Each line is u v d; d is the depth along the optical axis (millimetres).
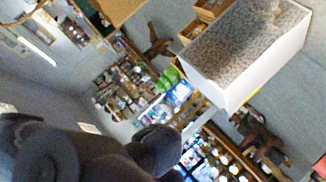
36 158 54
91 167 51
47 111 8386
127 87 11250
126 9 208
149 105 10146
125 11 208
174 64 2692
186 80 2689
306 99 3020
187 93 2668
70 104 10427
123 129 10964
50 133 55
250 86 2124
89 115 11116
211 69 1986
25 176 55
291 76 2909
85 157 52
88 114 11118
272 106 3999
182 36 2811
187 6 3763
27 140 57
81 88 11436
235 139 8711
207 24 2821
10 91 7581
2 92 7207
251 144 5600
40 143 55
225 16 2131
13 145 60
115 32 9868
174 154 101
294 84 2986
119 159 55
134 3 209
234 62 1958
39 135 56
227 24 2098
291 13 1985
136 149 93
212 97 2238
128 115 11108
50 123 7921
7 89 7544
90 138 58
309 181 2822
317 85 2638
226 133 9265
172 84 2850
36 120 70
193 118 7418
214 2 2758
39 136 56
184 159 9521
